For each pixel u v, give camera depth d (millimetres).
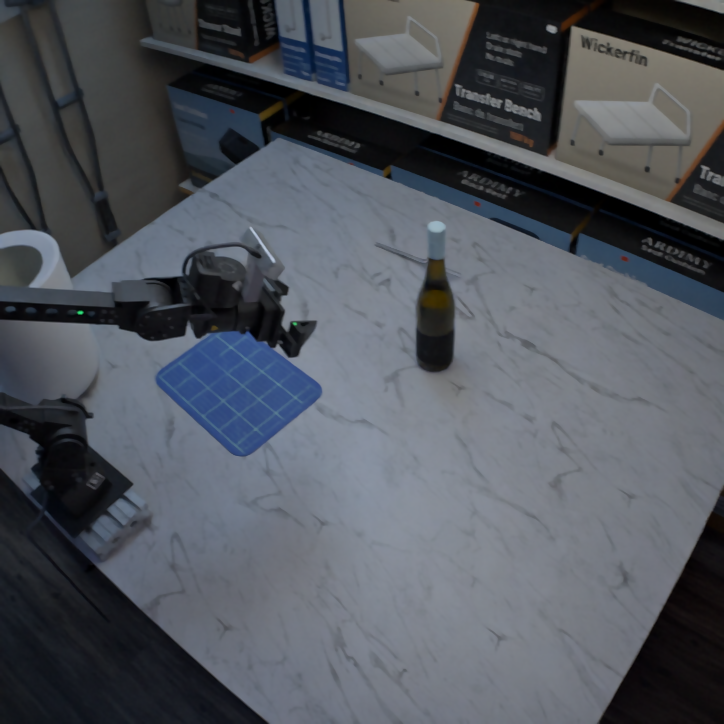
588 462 1208
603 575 1064
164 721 1755
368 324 1465
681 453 1206
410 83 1682
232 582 1093
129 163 2590
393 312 1485
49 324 1191
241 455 1256
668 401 1286
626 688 1748
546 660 980
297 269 1595
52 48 2107
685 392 1297
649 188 1453
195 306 994
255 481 1221
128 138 2533
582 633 1003
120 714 1768
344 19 1688
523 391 1323
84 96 2294
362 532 1144
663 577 1052
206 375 1390
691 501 1139
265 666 998
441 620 1034
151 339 957
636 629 999
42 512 1123
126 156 2564
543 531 1124
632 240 1625
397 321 1466
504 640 1006
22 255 1287
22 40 2007
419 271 1568
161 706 1784
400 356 1400
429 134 2231
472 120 1640
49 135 2251
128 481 1177
